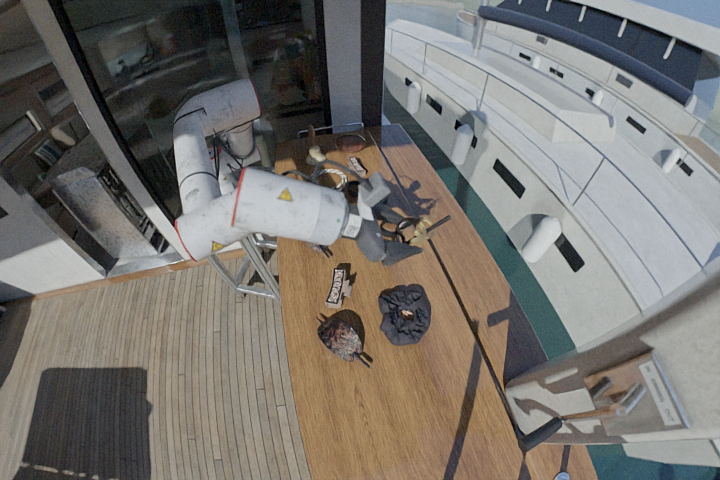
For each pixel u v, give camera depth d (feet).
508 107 10.778
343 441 1.390
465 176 12.451
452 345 1.830
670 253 5.205
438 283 2.184
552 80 11.723
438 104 12.484
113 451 2.458
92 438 2.462
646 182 7.817
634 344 0.657
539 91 9.561
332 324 1.851
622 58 5.964
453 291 2.344
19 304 3.846
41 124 6.314
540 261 8.238
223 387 3.795
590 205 6.500
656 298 4.272
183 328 4.441
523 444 0.868
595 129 9.217
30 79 5.019
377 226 1.211
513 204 9.014
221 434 3.236
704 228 6.041
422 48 16.932
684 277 4.561
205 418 3.372
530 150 8.305
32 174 5.907
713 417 0.276
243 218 0.904
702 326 0.376
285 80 5.402
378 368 1.729
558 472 1.193
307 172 3.160
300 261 2.318
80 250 4.167
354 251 2.398
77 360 3.423
